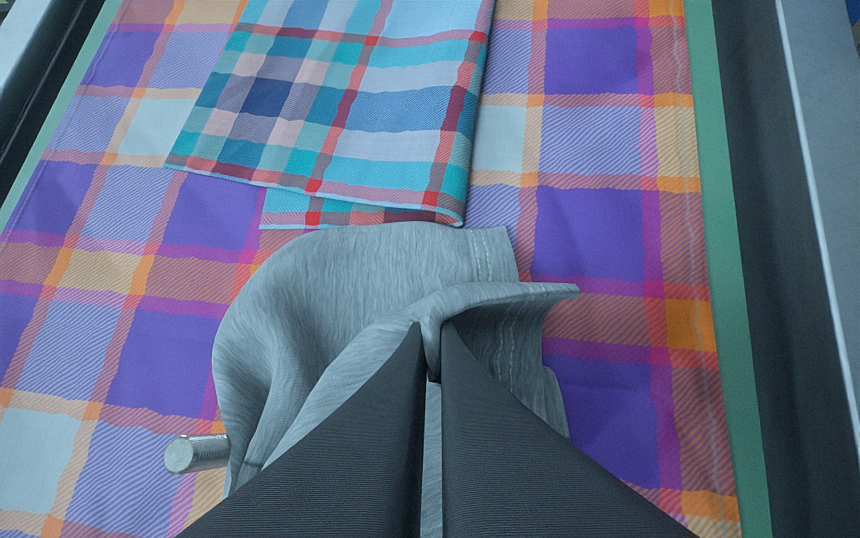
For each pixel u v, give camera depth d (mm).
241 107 234
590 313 175
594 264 182
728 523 146
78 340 201
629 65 214
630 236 184
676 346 167
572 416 163
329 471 68
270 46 247
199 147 229
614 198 191
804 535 159
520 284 134
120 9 278
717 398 159
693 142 195
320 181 210
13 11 274
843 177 170
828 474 151
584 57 219
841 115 179
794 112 184
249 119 230
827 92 183
